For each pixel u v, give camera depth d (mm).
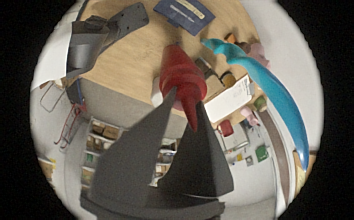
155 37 152
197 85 80
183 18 110
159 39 158
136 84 250
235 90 311
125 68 201
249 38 137
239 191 1505
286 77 113
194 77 73
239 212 743
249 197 1057
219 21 118
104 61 163
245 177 1658
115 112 1574
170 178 68
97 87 1022
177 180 58
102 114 1557
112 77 210
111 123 1880
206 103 360
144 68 214
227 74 240
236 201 1309
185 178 51
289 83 108
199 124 66
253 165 1654
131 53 172
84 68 64
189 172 51
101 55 145
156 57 195
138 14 91
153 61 203
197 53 196
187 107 71
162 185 76
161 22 124
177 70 76
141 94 285
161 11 92
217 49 107
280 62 108
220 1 66
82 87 902
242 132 2046
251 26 100
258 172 1379
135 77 231
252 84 275
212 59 211
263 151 1504
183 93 74
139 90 271
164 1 72
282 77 140
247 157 1956
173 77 71
